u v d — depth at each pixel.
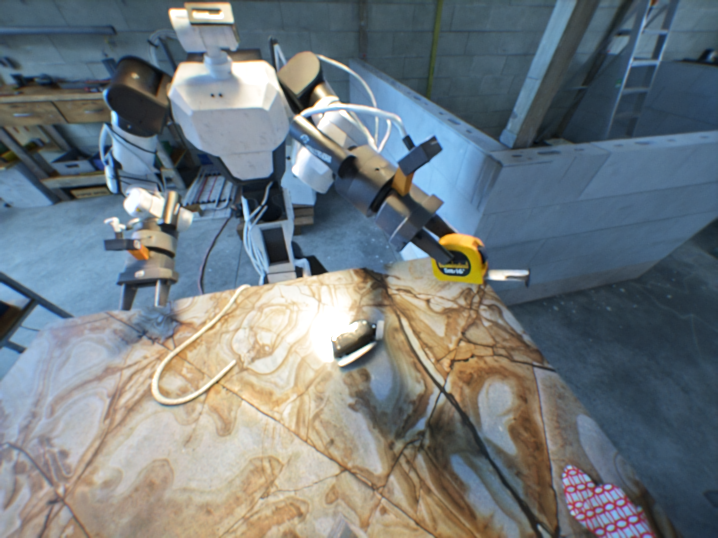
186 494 0.410
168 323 0.632
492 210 0.927
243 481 0.422
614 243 1.330
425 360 0.571
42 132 2.408
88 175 2.307
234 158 0.702
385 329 0.626
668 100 2.643
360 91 2.340
